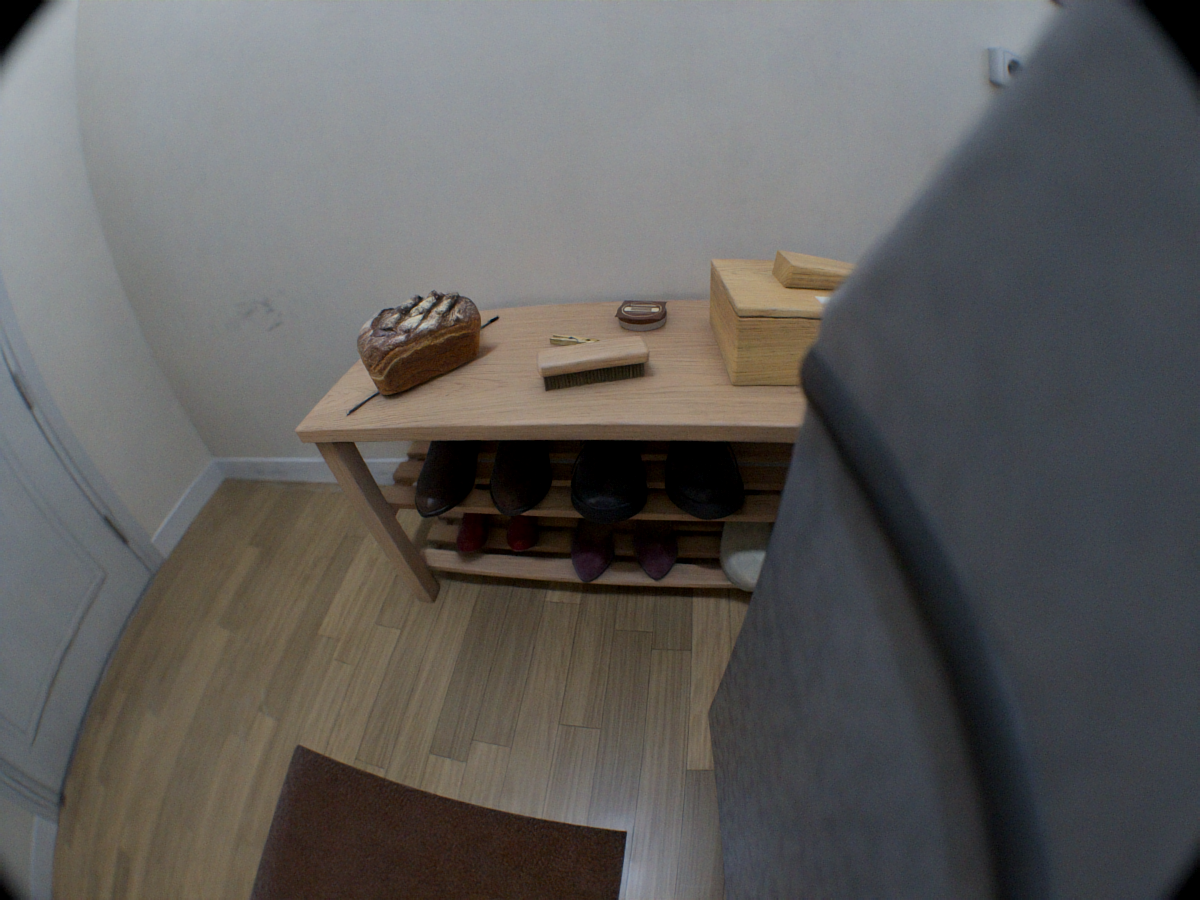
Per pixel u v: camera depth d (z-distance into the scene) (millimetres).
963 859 71
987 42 252
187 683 687
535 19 408
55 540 566
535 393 519
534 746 628
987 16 214
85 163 424
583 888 443
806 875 191
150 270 709
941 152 429
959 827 80
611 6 387
